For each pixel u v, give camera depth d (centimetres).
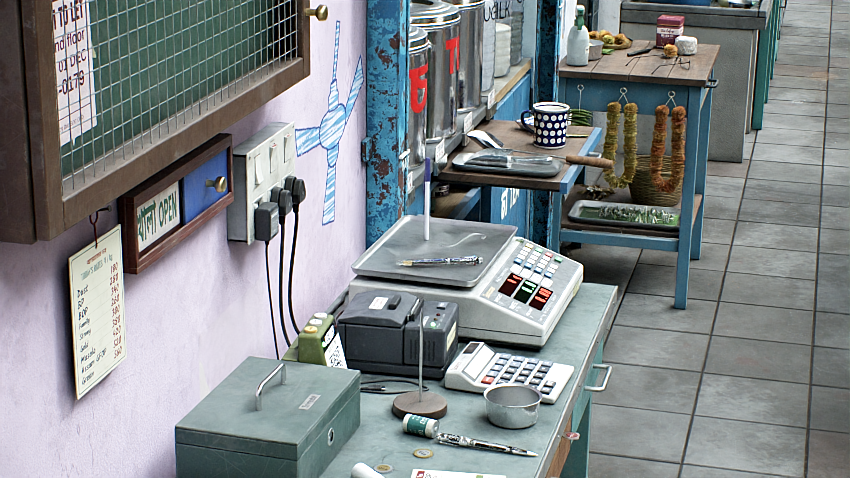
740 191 618.7
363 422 223.9
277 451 198.3
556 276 268.4
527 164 369.0
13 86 154.5
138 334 201.0
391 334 237.3
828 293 507.2
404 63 293.0
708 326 477.4
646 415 414.7
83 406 187.1
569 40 480.6
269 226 228.5
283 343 258.9
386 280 256.3
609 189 530.0
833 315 488.4
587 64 485.2
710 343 464.7
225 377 233.6
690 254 537.4
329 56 269.0
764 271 527.2
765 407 421.1
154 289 204.7
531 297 256.8
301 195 241.2
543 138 383.9
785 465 387.8
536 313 251.8
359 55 286.5
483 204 423.4
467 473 209.0
